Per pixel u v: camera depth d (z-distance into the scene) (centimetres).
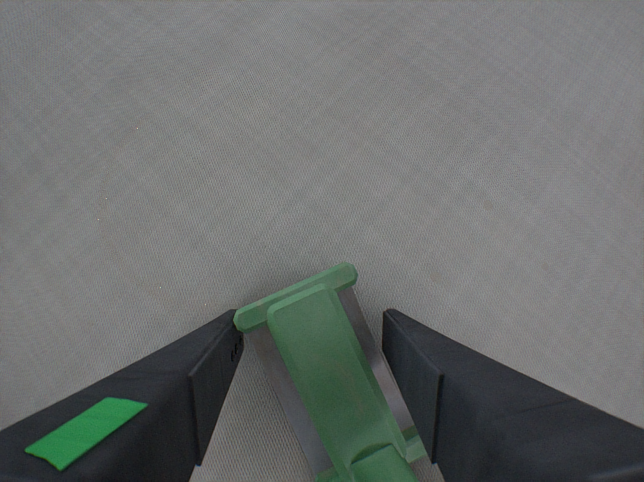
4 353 14.4
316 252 16.3
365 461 11.5
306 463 13.6
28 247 16.1
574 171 18.0
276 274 16.0
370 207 17.1
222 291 15.7
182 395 7.5
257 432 13.9
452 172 17.8
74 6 21.5
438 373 8.2
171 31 20.5
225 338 11.3
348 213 16.9
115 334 15.0
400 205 17.1
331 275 12.9
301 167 17.6
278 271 16.0
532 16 21.9
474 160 18.0
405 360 11.0
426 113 18.8
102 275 15.8
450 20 21.3
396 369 12.1
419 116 18.8
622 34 22.0
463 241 16.6
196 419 8.0
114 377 7.2
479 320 15.5
